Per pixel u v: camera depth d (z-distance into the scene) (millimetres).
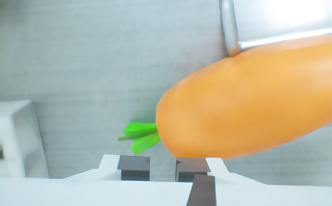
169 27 211
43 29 219
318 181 223
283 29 204
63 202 74
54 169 242
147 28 212
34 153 227
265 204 77
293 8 200
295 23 202
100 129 231
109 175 115
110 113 227
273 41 179
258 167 225
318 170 221
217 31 208
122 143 231
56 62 223
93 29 216
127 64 219
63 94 228
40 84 228
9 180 83
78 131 233
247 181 113
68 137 235
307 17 201
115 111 227
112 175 116
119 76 221
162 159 231
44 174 237
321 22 201
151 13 210
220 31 208
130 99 224
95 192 79
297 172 223
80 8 214
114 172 117
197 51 212
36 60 225
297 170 223
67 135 234
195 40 211
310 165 221
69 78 225
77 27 217
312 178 223
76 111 230
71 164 239
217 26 207
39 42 222
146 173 121
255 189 84
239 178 116
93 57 220
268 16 203
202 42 210
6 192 77
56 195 77
